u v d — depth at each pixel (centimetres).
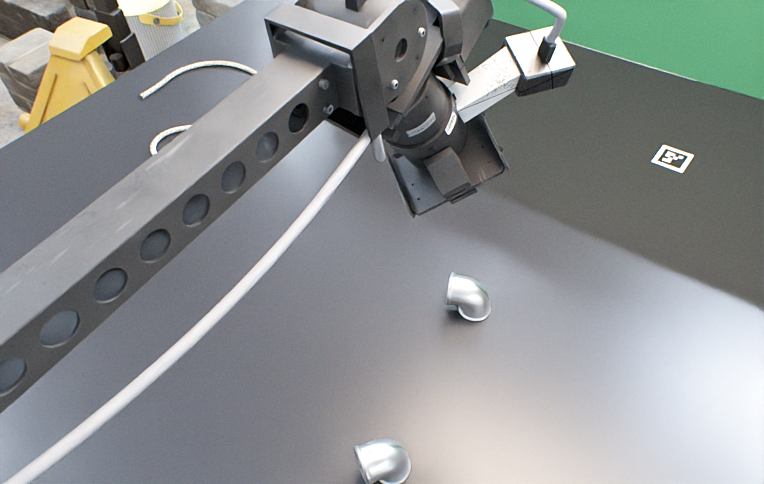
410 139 50.4
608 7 129.7
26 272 30.0
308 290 100.1
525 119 124.0
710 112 122.3
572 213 107.8
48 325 31.8
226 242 107.4
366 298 98.6
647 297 96.5
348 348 93.1
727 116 121.3
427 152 52.1
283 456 83.5
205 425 86.8
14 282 29.7
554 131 121.3
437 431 84.5
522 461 81.6
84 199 115.6
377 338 93.9
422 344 92.9
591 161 115.6
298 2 40.2
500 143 120.0
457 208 109.9
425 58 45.1
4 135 247.2
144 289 102.0
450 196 54.4
